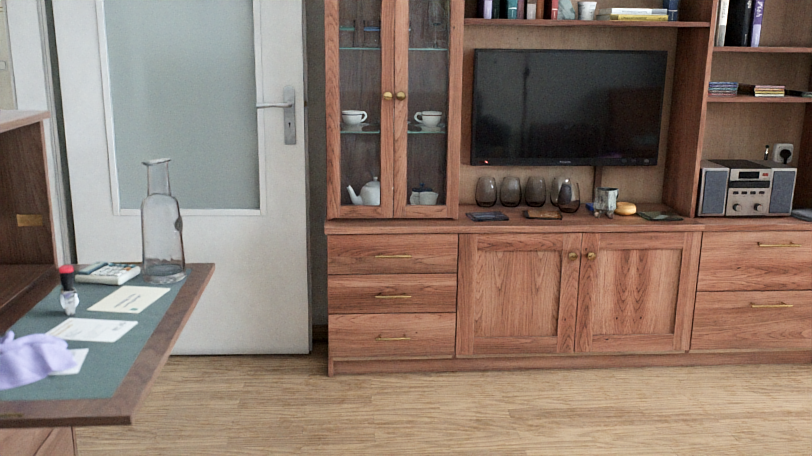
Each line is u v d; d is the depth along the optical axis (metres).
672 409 2.811
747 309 3.090
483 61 3.042
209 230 3.087
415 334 3.000
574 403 2.847
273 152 3.021
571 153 3.164
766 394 2.939
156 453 2.474
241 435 2.591
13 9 2.857
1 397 1.237
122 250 3.091
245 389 2.925
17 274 1.859
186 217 3.069
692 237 2.994
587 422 2.709
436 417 2.730
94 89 2.931
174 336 1.496
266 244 3.112
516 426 2.675
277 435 2.595
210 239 3.096
